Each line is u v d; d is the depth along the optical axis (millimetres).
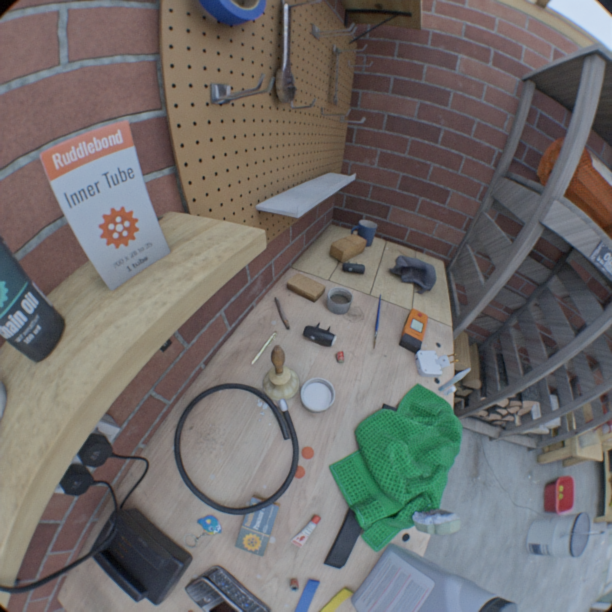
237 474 294
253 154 295
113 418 223
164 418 344
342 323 546
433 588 79
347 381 434
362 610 103
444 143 519
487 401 762
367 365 463
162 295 120
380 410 373
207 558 179
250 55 164
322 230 892
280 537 225
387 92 474
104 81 67
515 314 763
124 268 123
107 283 114
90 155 64
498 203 537
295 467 301
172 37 75
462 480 844
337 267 719
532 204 292
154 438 311
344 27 255
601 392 316
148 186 184
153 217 126
